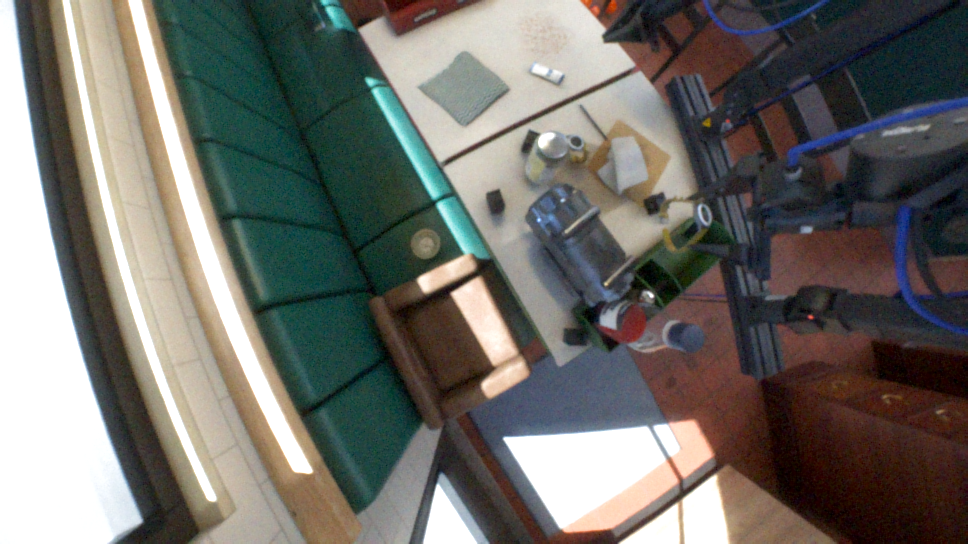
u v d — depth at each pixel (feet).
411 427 1.798
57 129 1.004
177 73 1.494
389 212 2.667
